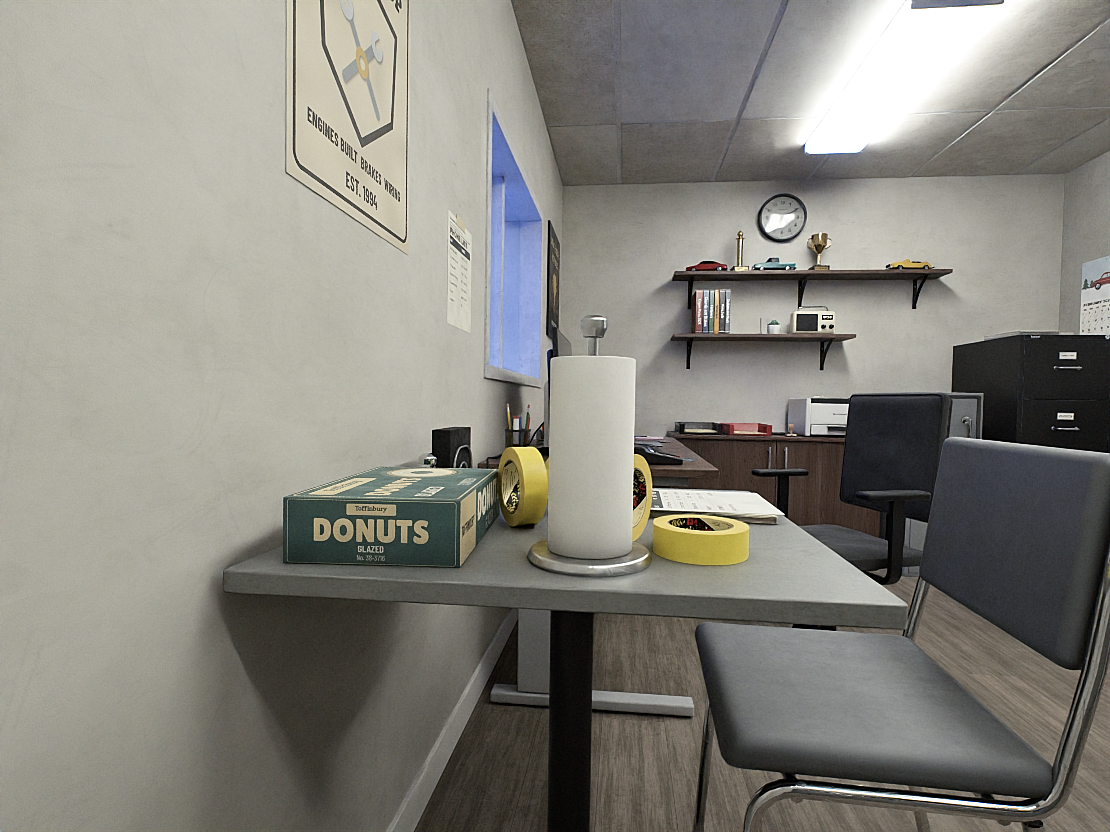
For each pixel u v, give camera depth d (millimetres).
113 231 492
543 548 672
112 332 493
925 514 1865
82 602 470
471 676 1718
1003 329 3610
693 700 1778
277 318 726
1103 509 678
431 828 1230
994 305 3612
